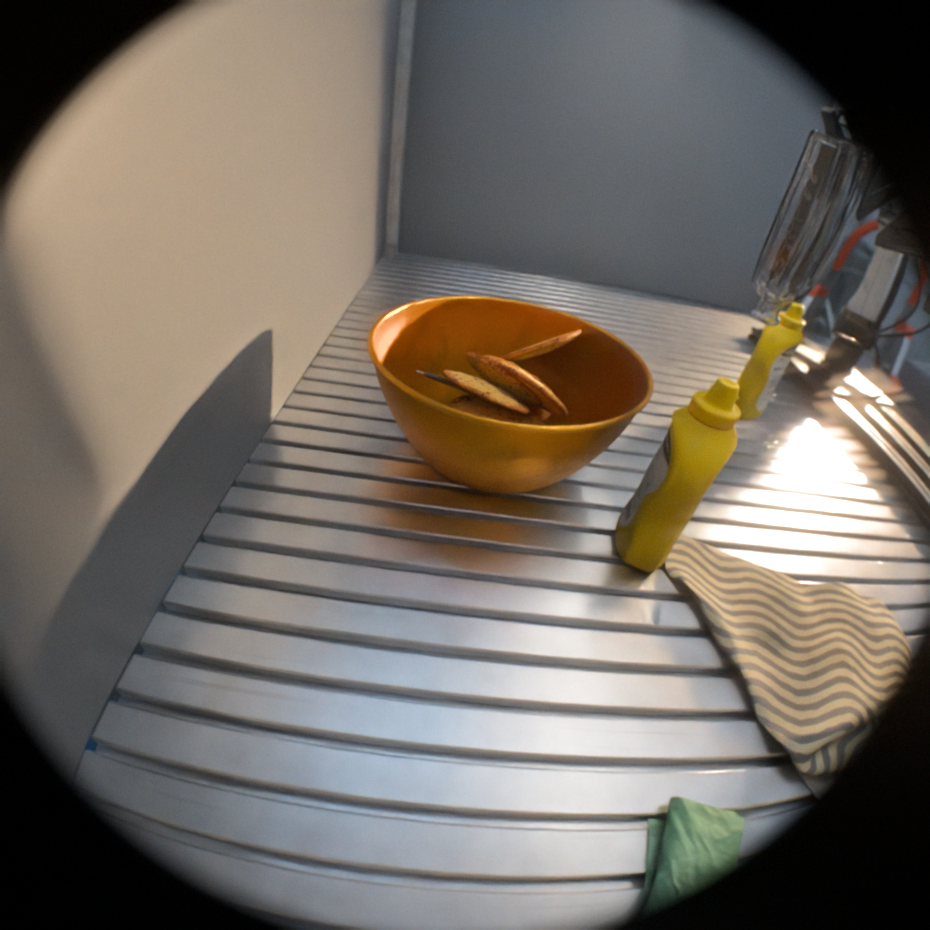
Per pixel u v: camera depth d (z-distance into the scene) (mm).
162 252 283
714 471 345
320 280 651
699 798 267
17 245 169
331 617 350
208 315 359
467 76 935
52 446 213
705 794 270
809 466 614
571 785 272
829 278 1436
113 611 276
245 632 329
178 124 268
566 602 388
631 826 262
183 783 242
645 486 407
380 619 354
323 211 612
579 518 474
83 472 239
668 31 839
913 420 1716
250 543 399
